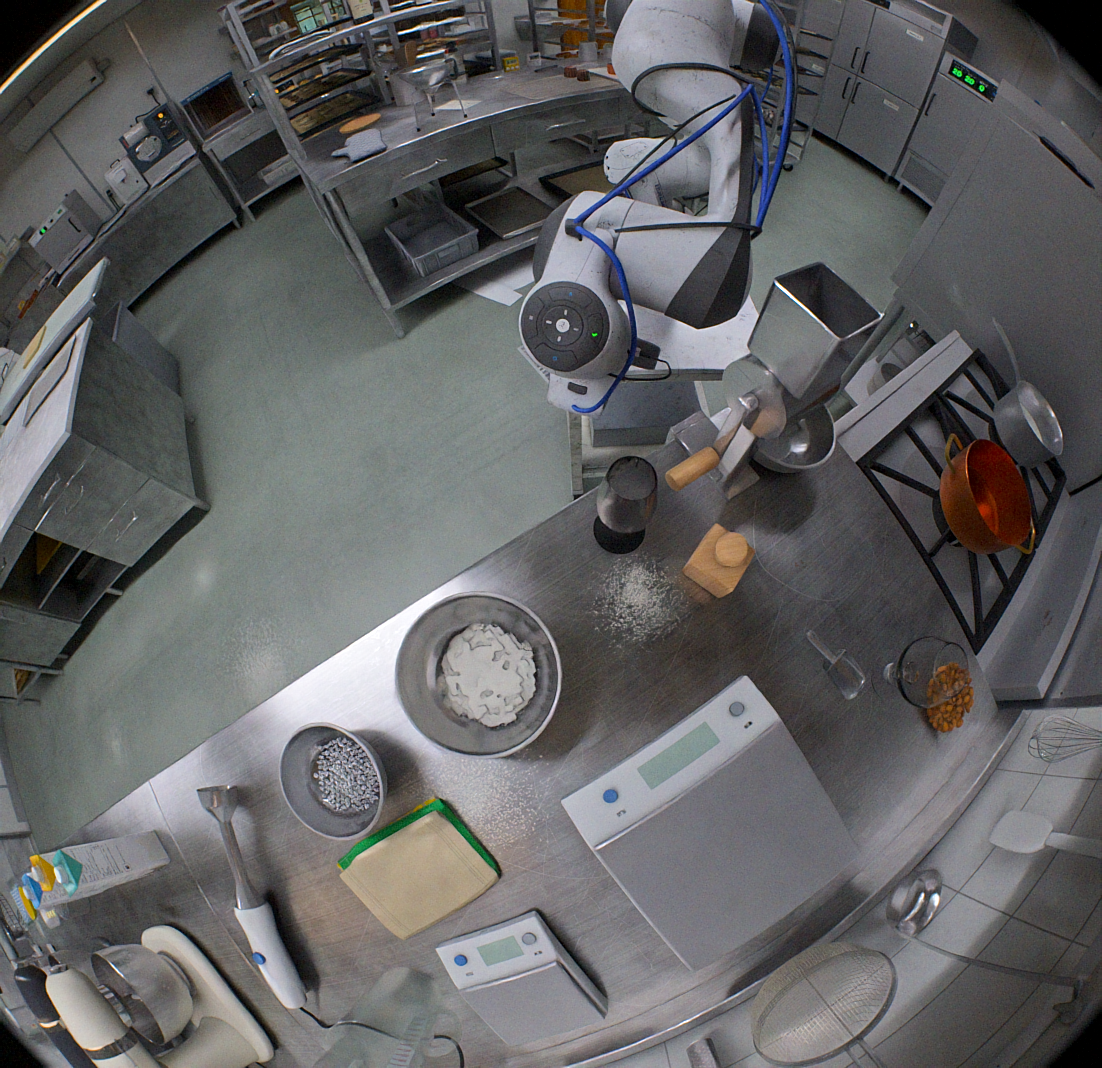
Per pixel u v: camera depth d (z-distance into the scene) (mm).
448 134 981
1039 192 276
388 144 957
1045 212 297
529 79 1096
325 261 2001
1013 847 212
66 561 1144
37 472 757
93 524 1111
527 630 502
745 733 439
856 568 515
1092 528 434
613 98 1072
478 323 1730
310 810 441
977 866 256
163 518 1383
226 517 1579
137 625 1483
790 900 361
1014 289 510
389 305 1546
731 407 401
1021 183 304
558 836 457
